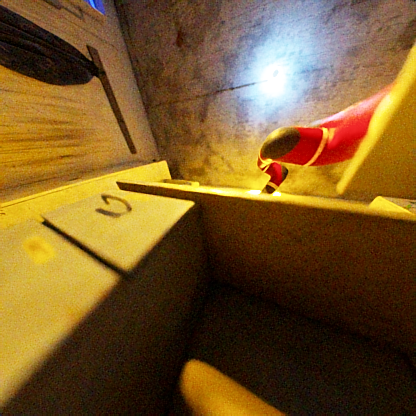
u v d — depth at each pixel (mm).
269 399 307
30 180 885
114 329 131
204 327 449
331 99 994
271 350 387
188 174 2116
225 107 1338
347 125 248
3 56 654
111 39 1198
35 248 173
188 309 350
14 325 93
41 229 218
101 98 1224
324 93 991
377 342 369
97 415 121
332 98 988
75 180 853
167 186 343
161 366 243
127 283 141
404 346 327
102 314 116
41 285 124
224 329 442
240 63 1086
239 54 1054
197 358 381
